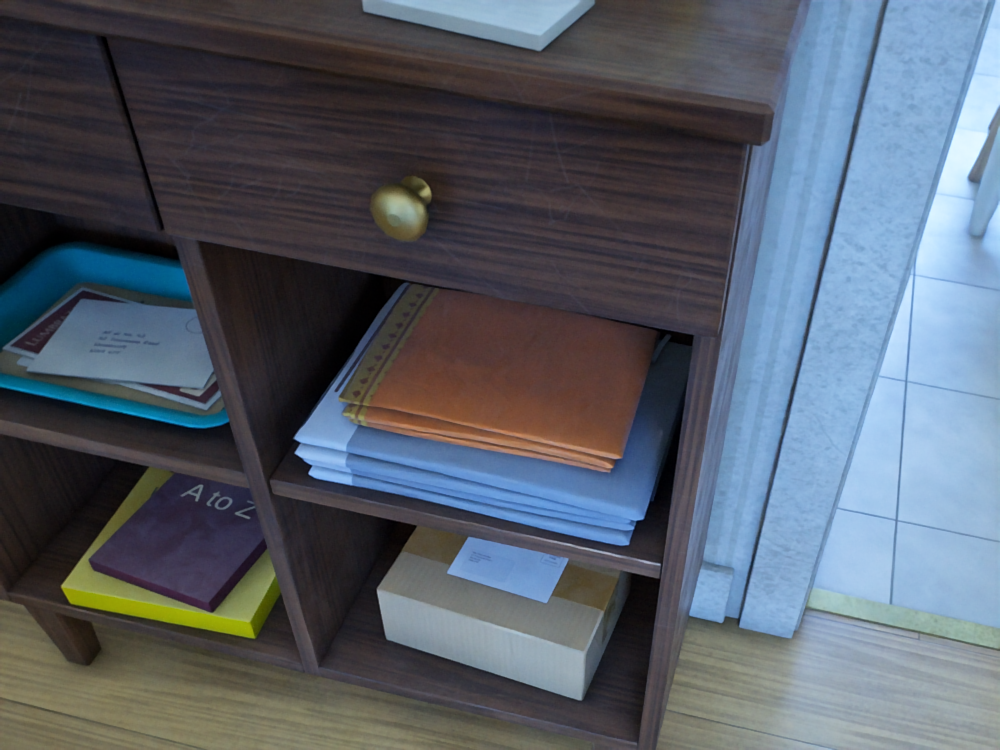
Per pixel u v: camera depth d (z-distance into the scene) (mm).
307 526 946
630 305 609
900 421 1585
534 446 802
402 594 1009
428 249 614
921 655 1275
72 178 639
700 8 574
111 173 629
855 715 1209
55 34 568
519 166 560
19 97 604
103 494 1192
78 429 875
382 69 525
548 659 999
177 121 591
